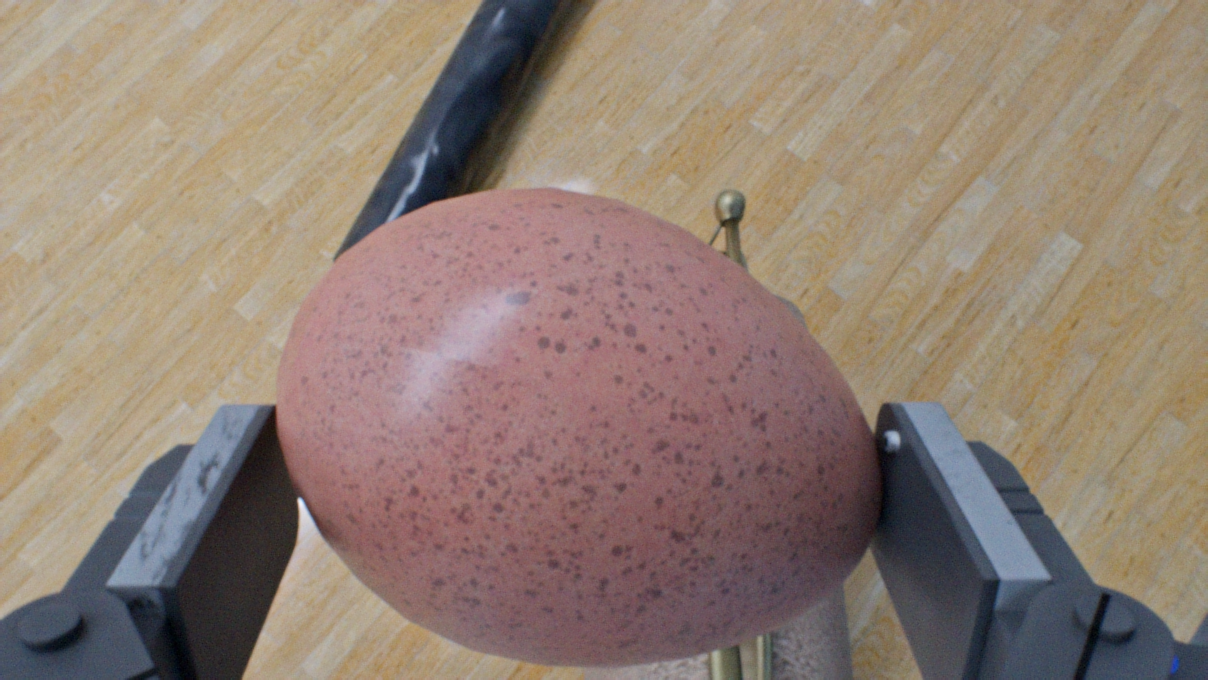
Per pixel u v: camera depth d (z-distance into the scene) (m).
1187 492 0.442
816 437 0.113
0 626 0.088
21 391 0.466
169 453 0.122
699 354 0.106
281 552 0.128
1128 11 0.520
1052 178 0.491
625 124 0.505
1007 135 0.499
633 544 0.102
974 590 0.099
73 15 0.532
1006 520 0.105
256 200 0.495
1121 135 0.498
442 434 0.100
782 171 0.495
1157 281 0.473
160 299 0.480
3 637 0.087
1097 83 0.507
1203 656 0.093
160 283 0.482
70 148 0.506
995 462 0.122
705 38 0.520
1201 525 0.437
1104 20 0.519
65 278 0.484
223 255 0.486
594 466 0.100
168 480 0.117
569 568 0.102
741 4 0.526
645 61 0.516
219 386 0.465
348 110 0.510
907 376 0.461
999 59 0.513
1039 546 0.107
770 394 0.109
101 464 0.455
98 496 0.450
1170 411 0.453
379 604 0.433
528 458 0.099
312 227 0.490
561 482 0.099
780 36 0.520
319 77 0.517
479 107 0.470
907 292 0.474
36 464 0.455
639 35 0.521
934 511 0.110
